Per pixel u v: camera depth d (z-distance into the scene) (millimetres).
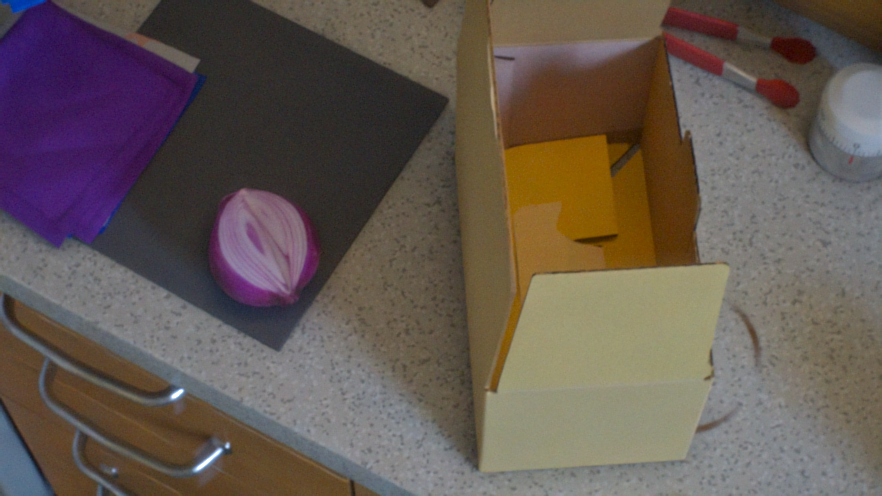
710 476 1075
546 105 1134
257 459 1339
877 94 1130
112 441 1352
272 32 1221
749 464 1079
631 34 1060
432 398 1099
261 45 1216
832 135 1138
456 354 1113
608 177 1152
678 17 1209
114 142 1165
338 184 1165
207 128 1185
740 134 1188
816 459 1080
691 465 1079
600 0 993
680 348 937
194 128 1185
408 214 1159
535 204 1151
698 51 1191
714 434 1088
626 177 1168
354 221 1153
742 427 1090
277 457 1306
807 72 1212
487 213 929
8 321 1241
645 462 1080
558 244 1132
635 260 1140
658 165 1110
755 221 1157
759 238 1151
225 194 1162
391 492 1092
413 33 1225
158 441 1449
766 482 1073
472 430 1089
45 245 1148
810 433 1088
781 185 1170
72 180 1152
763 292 1133
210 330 1120
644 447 1053
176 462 1475
